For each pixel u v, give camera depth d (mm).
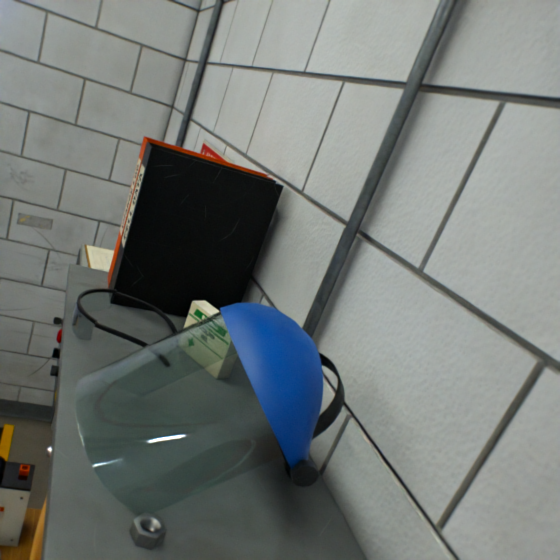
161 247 1018
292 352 578
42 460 2789
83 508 558
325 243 866
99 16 2278
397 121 704
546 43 526
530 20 551
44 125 2418
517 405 484
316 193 931
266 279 1063
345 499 685
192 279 1063
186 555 545
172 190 974
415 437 589
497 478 482
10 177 2487
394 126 707
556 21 520
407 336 634
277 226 1063
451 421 545
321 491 711
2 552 1231
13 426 2949
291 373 564
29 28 2248
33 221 2592
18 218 2573
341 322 775
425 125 681
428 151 665
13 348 2858
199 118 1916
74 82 2366
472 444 515
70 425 673
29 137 2428
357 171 816
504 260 522
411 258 656
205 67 1990
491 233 545
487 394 510
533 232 497
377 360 679
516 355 489
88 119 2441
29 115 2396
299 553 596
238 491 659
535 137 517
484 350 524
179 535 566
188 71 2297
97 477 605
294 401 557
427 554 541
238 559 561
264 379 555
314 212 924
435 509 542
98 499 576
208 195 995
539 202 498
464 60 635
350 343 743
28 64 2304
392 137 712
